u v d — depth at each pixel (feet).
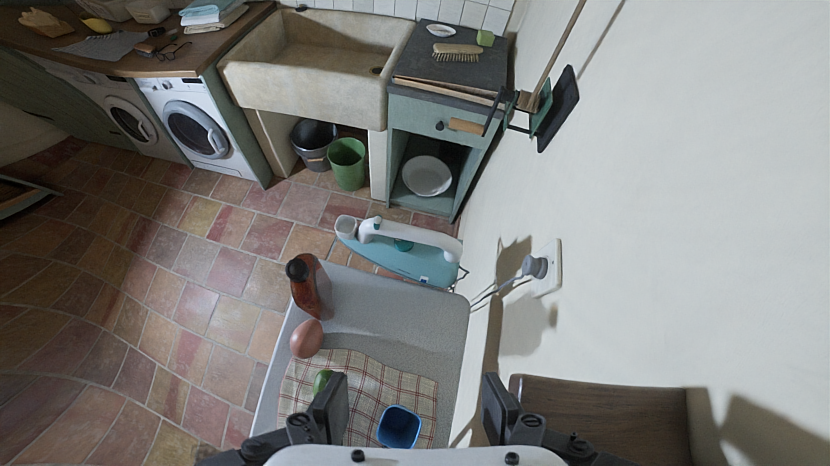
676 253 0.684
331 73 3.022
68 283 3.910
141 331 3.835
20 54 3.198
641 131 0.932
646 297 0.766
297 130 5.279
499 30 3.669
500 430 0.359
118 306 3.916
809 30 0.439
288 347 1.692
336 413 0.396
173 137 4.249
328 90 3.196
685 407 0.489
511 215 2.346
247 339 4.161
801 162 0.399
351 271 1.968
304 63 4.036
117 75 2.845
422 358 1.759
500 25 3.598
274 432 0.320
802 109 0.414
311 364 1.662
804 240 0.377
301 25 3.978
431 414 1.603
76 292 3.861
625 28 1.062
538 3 2.735
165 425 3.235
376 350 1.751
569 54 1.731
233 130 3.952
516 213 2.231
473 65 3.284
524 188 2.174
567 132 1.601
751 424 0.385
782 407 0.362
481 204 3.662
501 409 0.366
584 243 1.202
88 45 2.965
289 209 5.294
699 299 0.566
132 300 4.035
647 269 0.792
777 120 0.440
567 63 1.749
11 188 4.206
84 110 4.011
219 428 3.436
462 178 4.942
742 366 0.415
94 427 3.069
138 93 3.357
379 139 4.036
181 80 3.145
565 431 0.466
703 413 0.456
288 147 5.265
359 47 4.228
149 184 5.178
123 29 3.281
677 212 0.708
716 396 0.443
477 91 2.982
